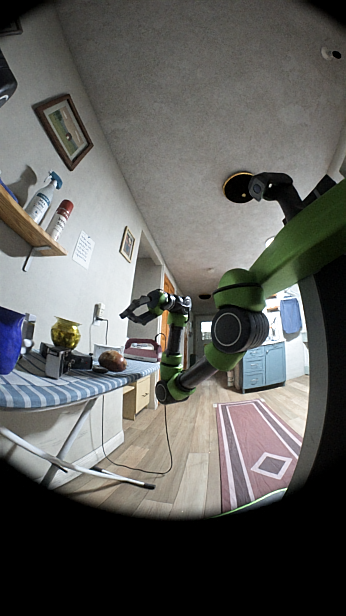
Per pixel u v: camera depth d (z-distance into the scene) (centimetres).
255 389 184.8
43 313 50.1
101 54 48.8
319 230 20.3
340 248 21.9
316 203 22.0
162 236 212.5
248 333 29.3
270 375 180.0
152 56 55.1
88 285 84.0
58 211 55.9
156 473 29.6
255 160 116.3
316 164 105.5
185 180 139.7
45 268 55.6
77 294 73.8
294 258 25.2
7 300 34.8
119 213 128.4
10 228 39.3
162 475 28.0
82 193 82.9
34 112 39.4
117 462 34.7
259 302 33.8
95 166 94.2
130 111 87.7
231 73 62.1
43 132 48.4
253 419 92.1
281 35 28.2
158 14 28.5
